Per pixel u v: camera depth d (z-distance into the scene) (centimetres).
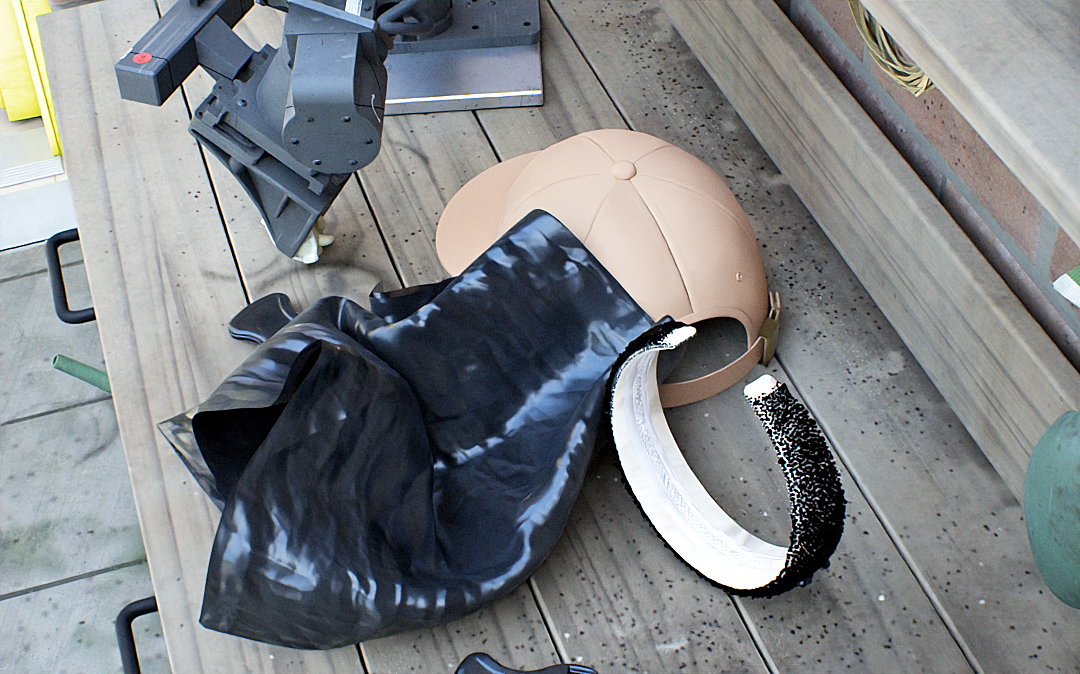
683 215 108.4
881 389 109.7
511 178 126.0
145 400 112.5
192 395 112.7
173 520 104.7
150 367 114.8
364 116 101.6
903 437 106.6
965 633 95.4
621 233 107.4
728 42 131.1
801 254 119.8
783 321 114.9
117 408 112.2
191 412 111.2
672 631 96.7
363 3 103.6
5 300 259.1
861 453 105.8
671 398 108.6
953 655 94.4
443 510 103.5
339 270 121.2
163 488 106.7
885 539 100.8
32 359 249.0
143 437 110.1
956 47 66.7
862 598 97.7
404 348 103.3
